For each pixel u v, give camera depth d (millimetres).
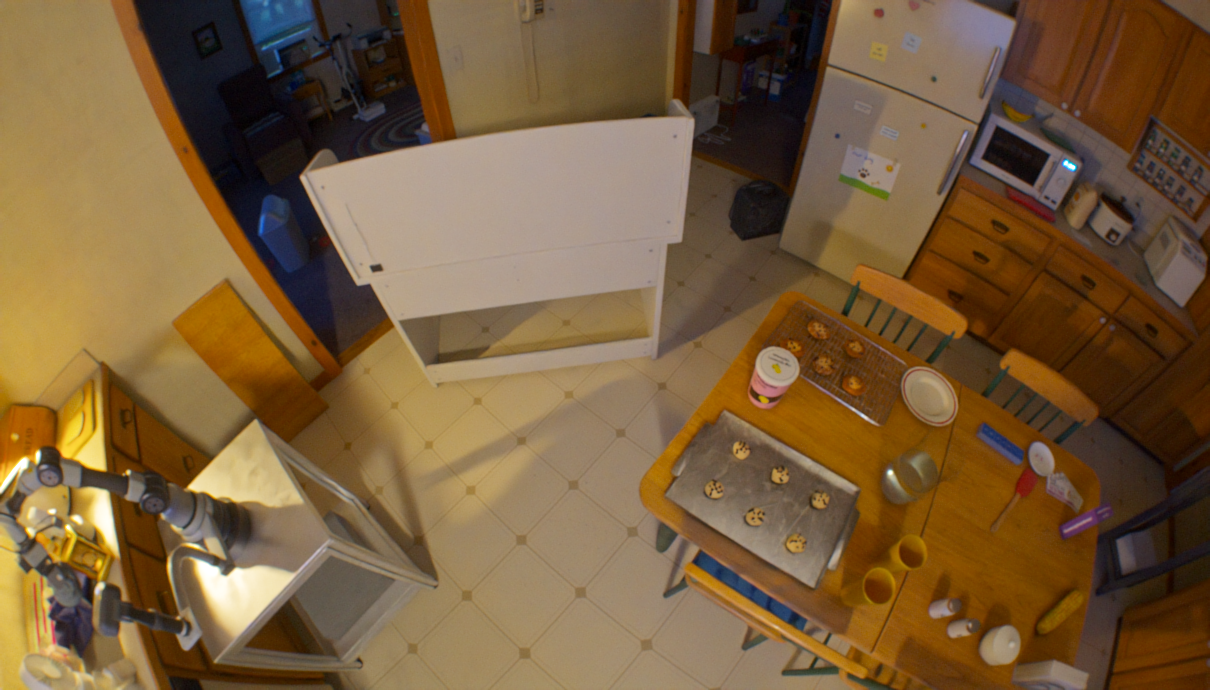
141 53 665
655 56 2799
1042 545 706
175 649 497
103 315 875
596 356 1959
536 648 1229
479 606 1319
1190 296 961
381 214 1221
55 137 521
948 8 1164
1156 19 628
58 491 510
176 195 1003
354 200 1161
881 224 1988
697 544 832
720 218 2806
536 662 1195
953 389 1048
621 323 2209
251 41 3368
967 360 1997
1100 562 1113
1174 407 1132
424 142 2273
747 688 1117
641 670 1181
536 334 2165
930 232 1912
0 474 370
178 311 1161
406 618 1262
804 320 1232
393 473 1654
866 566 763
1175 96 727
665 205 1400
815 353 1133
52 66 416
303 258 2548
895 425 988
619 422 1840
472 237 1361
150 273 1011
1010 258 1631
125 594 459
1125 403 1419
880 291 1171
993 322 1887
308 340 1748
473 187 1224
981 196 1606
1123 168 1259
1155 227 1224
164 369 1168
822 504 845
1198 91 615
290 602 1225
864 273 1178
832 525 832
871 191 1922
